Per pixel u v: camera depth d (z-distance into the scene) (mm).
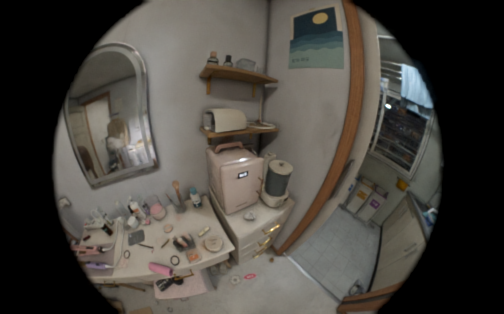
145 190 472
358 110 237
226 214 498
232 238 524
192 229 452
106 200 296
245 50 411
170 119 421
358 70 165
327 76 287
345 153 330
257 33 360
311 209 523
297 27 234
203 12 159
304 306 360
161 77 294
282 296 501
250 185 470
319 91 349
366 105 230
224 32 293
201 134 550
